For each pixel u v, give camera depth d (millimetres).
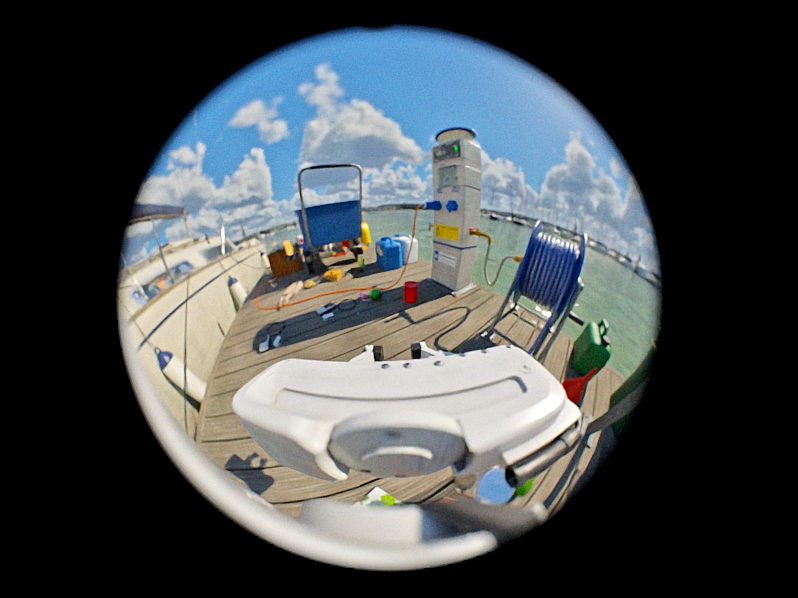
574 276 277
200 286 684
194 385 347
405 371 88
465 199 678
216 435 191
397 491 192
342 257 1951
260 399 53
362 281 1250
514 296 504
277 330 767
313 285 1233
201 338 625
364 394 69
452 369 83
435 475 222
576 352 368
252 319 865
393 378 82
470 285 1066
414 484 207
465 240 820
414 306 906
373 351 137
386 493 187
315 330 768
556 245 331
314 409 59
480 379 68
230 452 169
